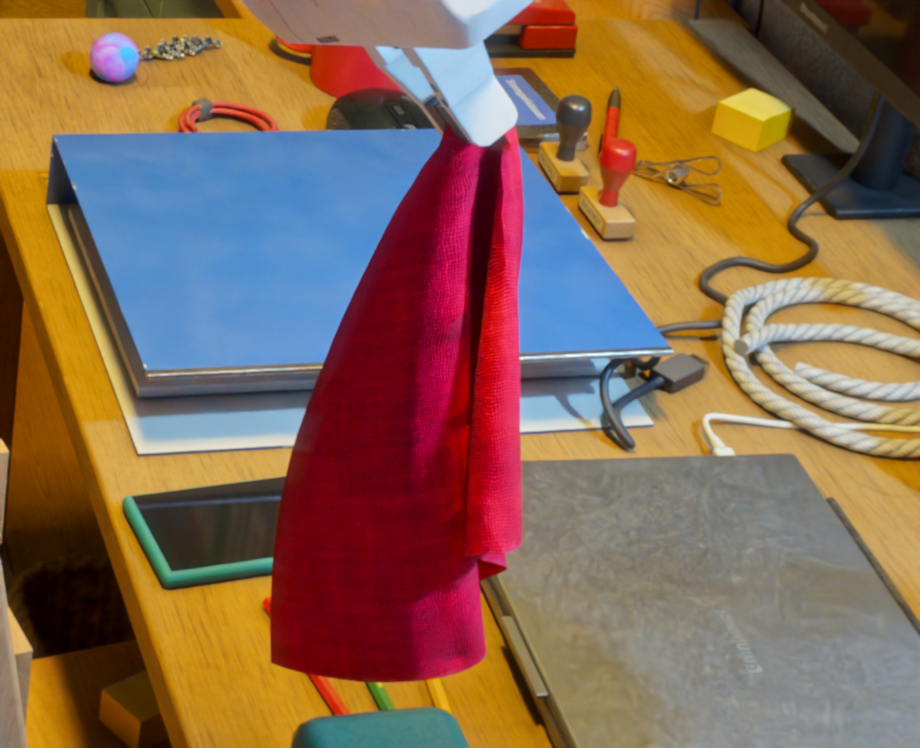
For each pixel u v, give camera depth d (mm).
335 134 1508
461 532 764
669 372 1386
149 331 1267
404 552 762
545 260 1396
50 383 2633
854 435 1349
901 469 1345
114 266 1323
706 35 1878
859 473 1335
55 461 2501
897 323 1498
